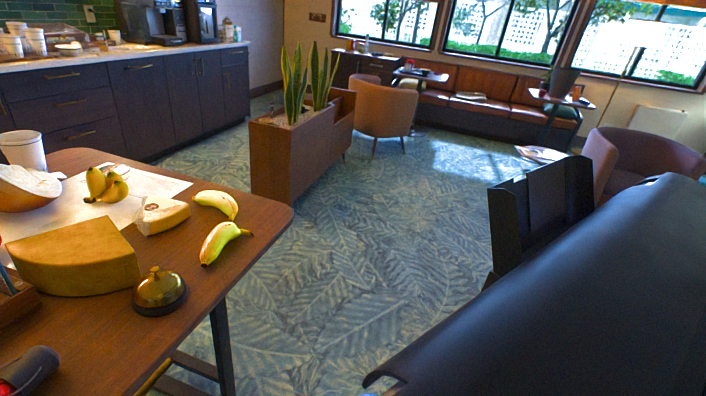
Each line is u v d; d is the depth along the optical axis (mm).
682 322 467
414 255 2261
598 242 573
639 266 540
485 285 766
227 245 756
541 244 861
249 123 2101
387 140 4151
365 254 2213
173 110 2973
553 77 3677
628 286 495
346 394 1410
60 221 762
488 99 4721
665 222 677
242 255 733
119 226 770
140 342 533
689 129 4324
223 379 1128
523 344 373
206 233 784
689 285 536
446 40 4836
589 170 915
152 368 508
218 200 831
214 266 695
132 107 2591
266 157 2176
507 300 438
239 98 3819
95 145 2395
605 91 4427
